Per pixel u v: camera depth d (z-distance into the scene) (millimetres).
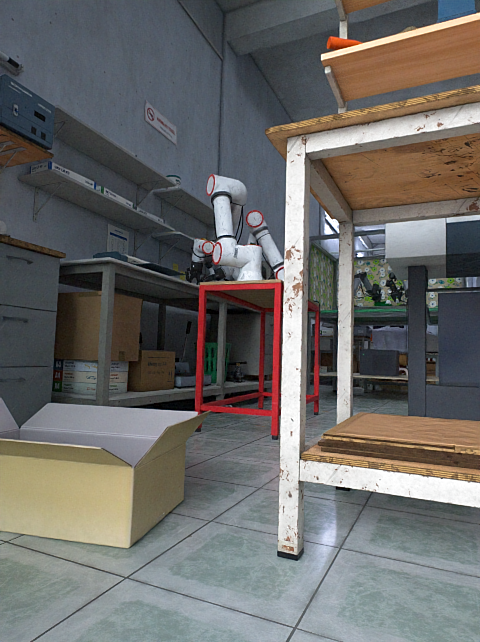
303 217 888
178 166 3642
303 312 881
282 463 863
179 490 1121
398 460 814
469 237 1445
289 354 876
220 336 3005
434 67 1249
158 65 3395
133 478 874
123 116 3021
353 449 858
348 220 1325
